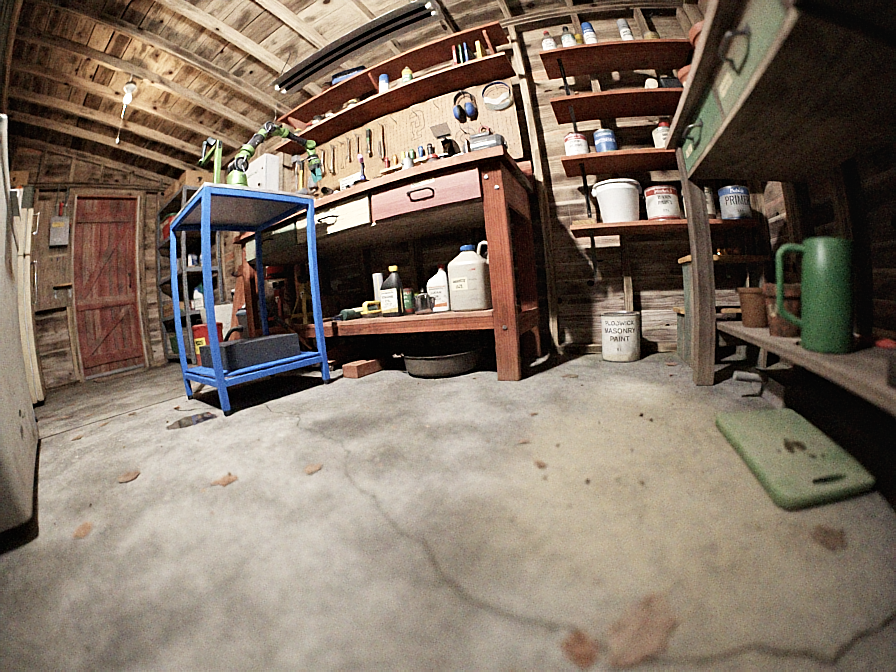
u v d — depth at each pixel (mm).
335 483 634
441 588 354
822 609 139
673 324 1581
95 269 2263
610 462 614
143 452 732
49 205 1569
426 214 1382
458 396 1193
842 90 194
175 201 2709
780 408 632
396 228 1597
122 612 210
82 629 146
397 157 1948
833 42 120
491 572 375
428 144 1798
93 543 313
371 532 476
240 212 1370
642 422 774
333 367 1858
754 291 714
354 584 361
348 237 1658
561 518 469
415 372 1503
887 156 273
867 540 169
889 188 308
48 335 1784
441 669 234
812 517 275
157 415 1109
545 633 266
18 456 296
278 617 289
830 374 313
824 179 616
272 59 1693
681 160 863
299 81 1714
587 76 1489
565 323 1832
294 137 1563
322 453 781
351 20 1524
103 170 2094
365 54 1885
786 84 268
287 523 490
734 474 459
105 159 2102
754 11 198
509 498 547
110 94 1307
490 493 570
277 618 287
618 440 702
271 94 2131
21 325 1056
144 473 608
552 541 420
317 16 1431
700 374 958
